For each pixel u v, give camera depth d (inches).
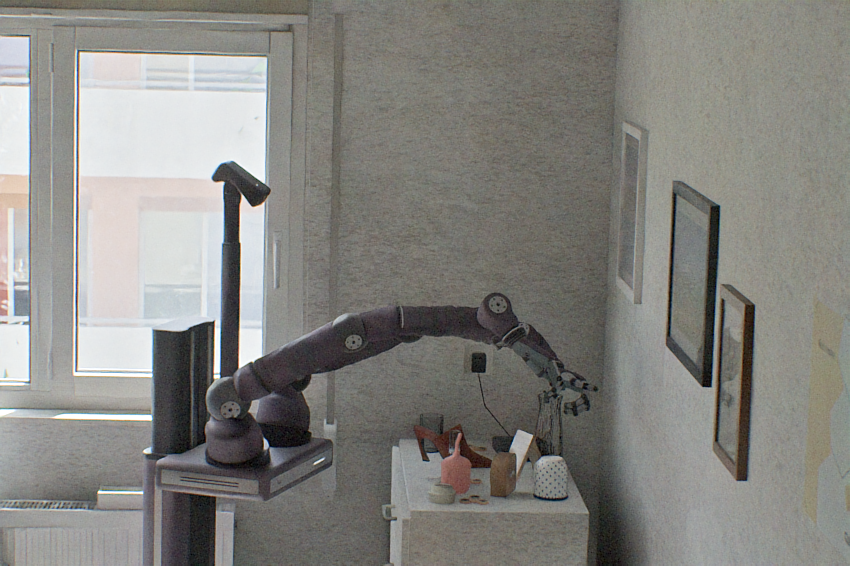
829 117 140.36
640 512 217.75
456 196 244.13
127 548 242.94
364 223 244.15
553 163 244.04
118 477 247.30
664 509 202.91
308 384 233.76
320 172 243.09
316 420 247.28
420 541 213.59
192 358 226.88
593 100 243.17
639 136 218.17
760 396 160.20
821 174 142.24
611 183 244.51
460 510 213.51
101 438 246.54
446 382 247.26
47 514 241.93
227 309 226.08
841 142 136.98
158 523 227.45
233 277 225.62
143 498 228.40
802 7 148.99
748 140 166.71
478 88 242.43
